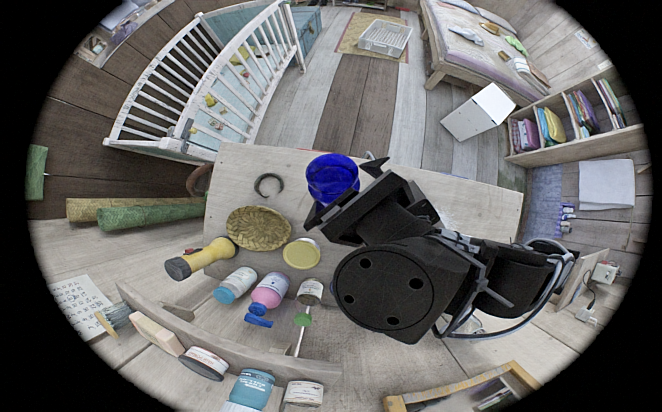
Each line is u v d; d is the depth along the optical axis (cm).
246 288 35.2
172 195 104.0
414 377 15.1
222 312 29.6
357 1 126.3
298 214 43.8
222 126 84.0
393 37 133.4
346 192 18.8
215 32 67.8
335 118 129.9
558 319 15.4
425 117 130.1
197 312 25.9
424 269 7.1
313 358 21.4
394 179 17.6
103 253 24.0
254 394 6.4
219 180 44.1
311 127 129.7
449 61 88.3
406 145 129.2
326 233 18.1
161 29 31.3
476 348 20.3
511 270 8.3
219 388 6.9
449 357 19.6
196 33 58.1
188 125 44.1
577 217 62.4
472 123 100.9
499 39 79.6
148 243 46.8
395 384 13.7
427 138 129.4
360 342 28.2
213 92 50.0
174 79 69.8
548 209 96.9
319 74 131.4
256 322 23.8
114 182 52.6
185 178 115.7
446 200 43.9
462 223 43.7
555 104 66.6
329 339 28.6
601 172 38.0
